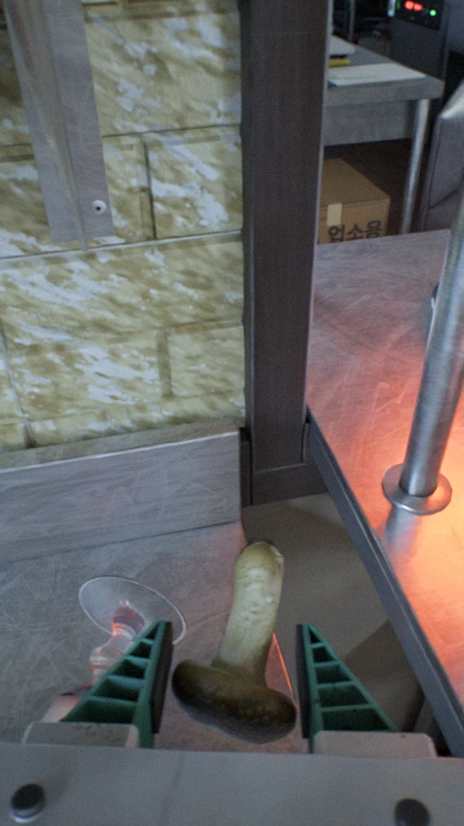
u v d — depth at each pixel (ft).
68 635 1.464
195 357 1.556
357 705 0.497
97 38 1.097
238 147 1.266
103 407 1.602
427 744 0.440
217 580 1.570
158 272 1.396
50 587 1.572
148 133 1.234
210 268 1.415
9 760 0.388
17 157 1.206
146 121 1.199
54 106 0.828
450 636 1.128
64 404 1.564
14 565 1.629
